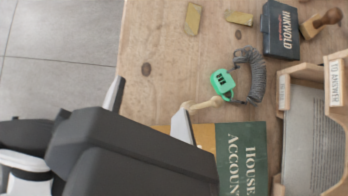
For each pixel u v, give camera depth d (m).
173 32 0.286
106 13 0.981
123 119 0.112
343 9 0.392
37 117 0.871
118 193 0.085
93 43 0.956
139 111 0.267
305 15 0.356
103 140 0.095
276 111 0.315
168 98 0.278
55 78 0.902
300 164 0.310
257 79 0.295
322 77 0.300
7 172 0.609
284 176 0.300
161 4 0.285
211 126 0.275
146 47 0.275
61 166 0.106
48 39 0.903
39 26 0.894
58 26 0.918
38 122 0.725
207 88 0.294
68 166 0.106
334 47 0.371
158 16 0.282
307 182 0.312
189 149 0.131
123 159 0.098
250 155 0.287
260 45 0.323
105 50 0.969
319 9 0.369
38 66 0.885
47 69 0.895
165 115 0.276
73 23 0.937
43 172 0.598
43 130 0.728
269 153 0.314
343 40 0.382
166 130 0.258
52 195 0.719
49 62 0.899
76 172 0.088
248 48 0.316
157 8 0.283
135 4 0.275
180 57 0.287
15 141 0.697
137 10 0.275
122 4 1.004
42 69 0.889
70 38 0.930
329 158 0.328
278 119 0.322
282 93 0.304
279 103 0.309
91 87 0.942
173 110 0.279
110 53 0.974
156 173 0.105
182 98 0.283
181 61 0.287
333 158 0.331
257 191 0.286
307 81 0.332
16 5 0.868
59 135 0.094
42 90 0.884
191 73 0.289
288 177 0.302
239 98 0.306
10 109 0.840
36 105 0.873
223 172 0.275
